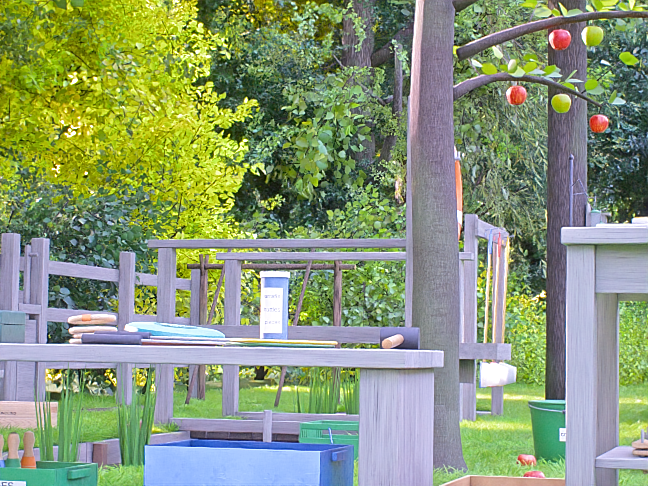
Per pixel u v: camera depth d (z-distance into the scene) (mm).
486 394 16253
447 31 5627
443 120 5593
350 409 11505
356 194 22050
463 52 5640
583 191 12111
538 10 5809
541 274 29864
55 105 17955
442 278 5524
